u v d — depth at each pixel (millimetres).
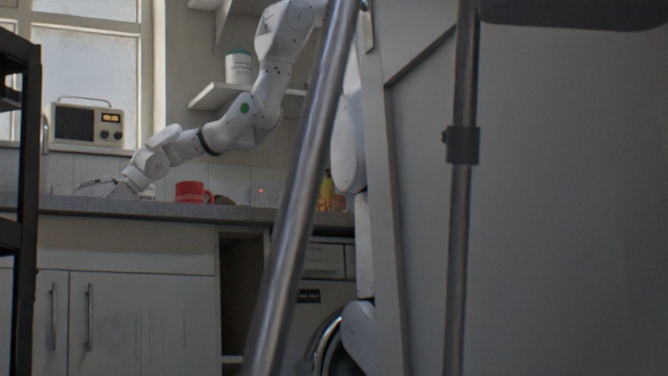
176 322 3173
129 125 4109
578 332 1529
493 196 1772
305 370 3243
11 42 2427
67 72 4087
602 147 1504
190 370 3145
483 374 1765
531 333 1641
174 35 4106
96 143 3899
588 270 1516
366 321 2979
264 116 3234
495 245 1756
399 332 2032
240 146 3282
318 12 3288
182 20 4136
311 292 3357
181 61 4083
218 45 4139
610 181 1482
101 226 3181
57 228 3135
